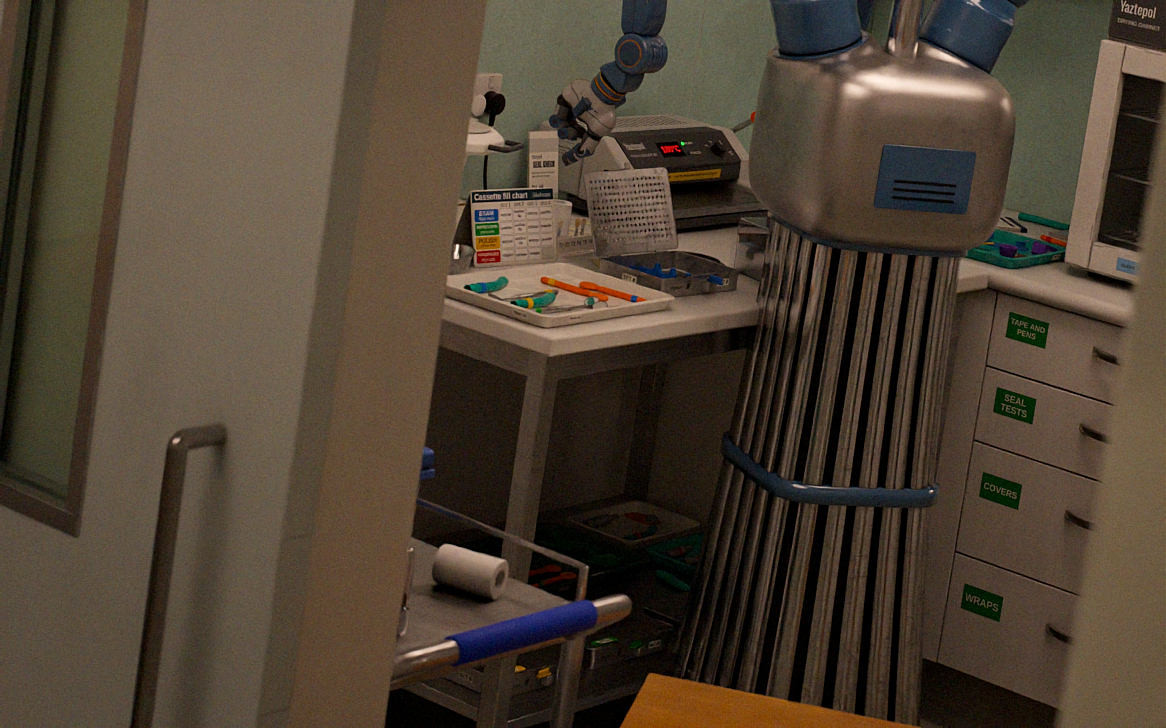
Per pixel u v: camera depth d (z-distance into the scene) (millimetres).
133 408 2650
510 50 5344
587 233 5032
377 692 2704
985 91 4632
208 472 2591
